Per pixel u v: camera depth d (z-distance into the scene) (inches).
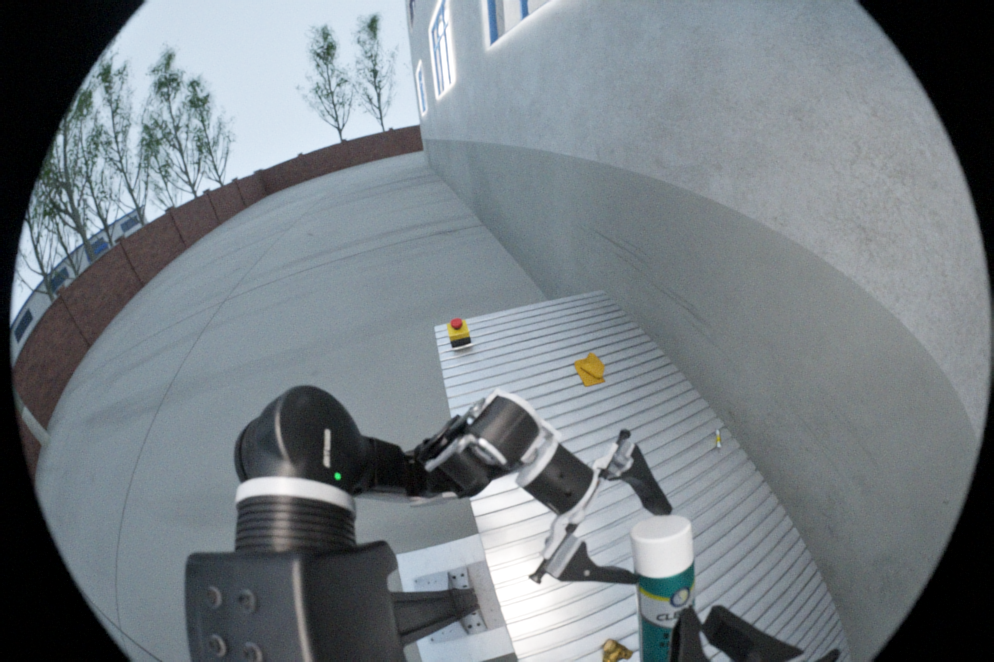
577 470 8.87
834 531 14.61
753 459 29.36
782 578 11.75
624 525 19.37
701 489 20.33
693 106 24.28
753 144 19.54
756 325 27.09
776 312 23.89
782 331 23.51
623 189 44.15
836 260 15.15
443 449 12.18
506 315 41.49
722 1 11.11
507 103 75.26
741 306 28.80
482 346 36.73
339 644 3.13
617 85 34.11
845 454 15.40
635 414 27.77
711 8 12.99
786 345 23.23
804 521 19.58
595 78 37.66
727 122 21.18
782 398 24.47
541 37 44.50
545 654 12.40
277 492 5.45
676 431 25.27
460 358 35.34
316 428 7.74
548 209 74.72
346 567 5.09
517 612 15.09
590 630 13.45
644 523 9.10
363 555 6.18
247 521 4.75
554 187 67.47
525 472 9.34
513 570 17.63
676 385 29.64
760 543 14.99
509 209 105.75
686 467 22.65
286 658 2.13
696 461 22.89
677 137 29.11
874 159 7.39
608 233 52.85
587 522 20.03
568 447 25.51
